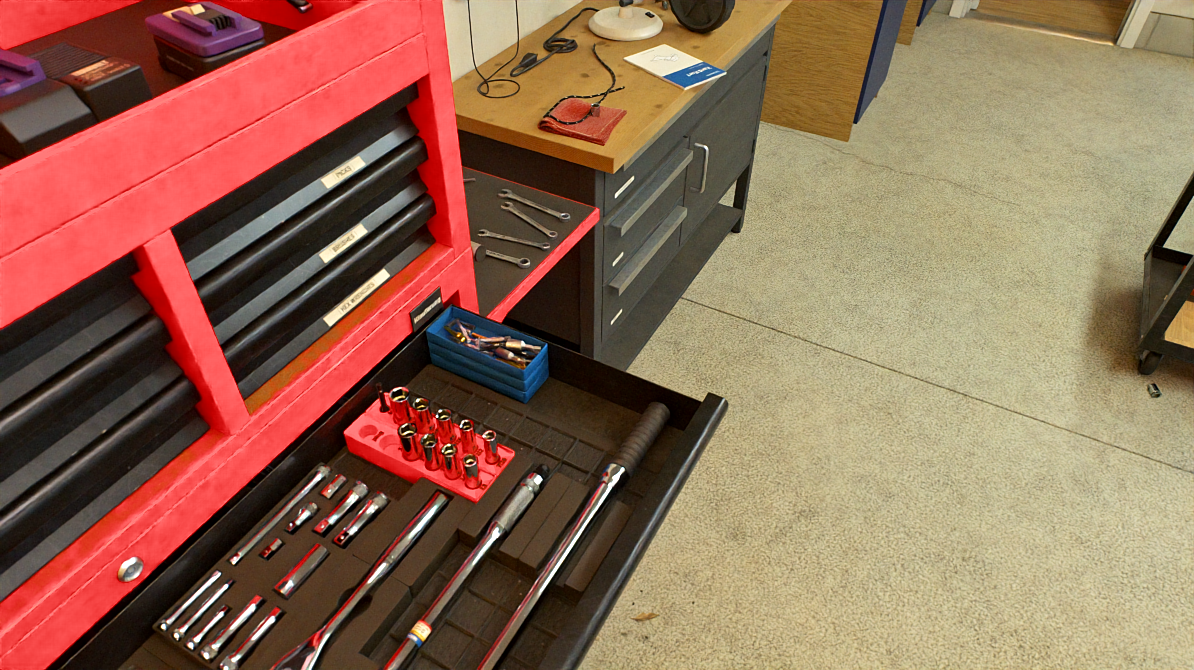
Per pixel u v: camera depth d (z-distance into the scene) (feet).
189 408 2.641
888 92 12.661
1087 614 6.017
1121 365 8.036
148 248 2.234
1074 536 6.529
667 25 6.947
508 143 5.614
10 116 2.370
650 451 3.417
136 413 2.503
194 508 2.729
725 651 5.786
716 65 6.408
